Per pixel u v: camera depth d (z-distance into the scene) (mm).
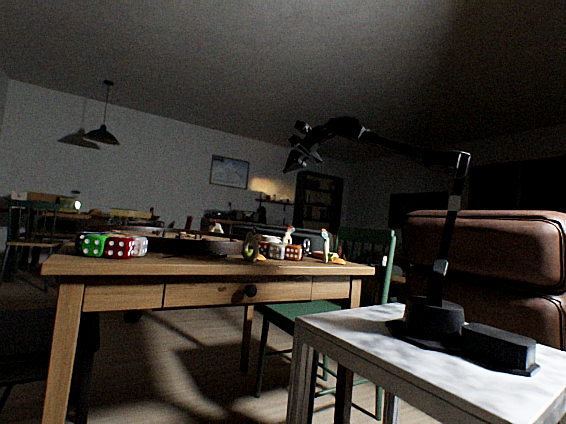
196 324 2361
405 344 653
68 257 647
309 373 758
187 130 5128
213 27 2485
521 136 4072
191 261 759
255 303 855
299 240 2370
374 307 952
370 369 585
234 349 1972
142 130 4777
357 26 2304
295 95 3631
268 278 852
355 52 2641
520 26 2140
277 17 2290
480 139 4530
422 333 682
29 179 4078
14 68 3637
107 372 1550
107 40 2832
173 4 2258
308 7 2155
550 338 1083
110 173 4557
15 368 779
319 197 6501
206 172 5295
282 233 2610
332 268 925
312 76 3135
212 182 5338
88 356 853
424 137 4695
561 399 517
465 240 1300
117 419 1212
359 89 3320
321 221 6530
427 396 494
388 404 1009
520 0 1915
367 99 3550
